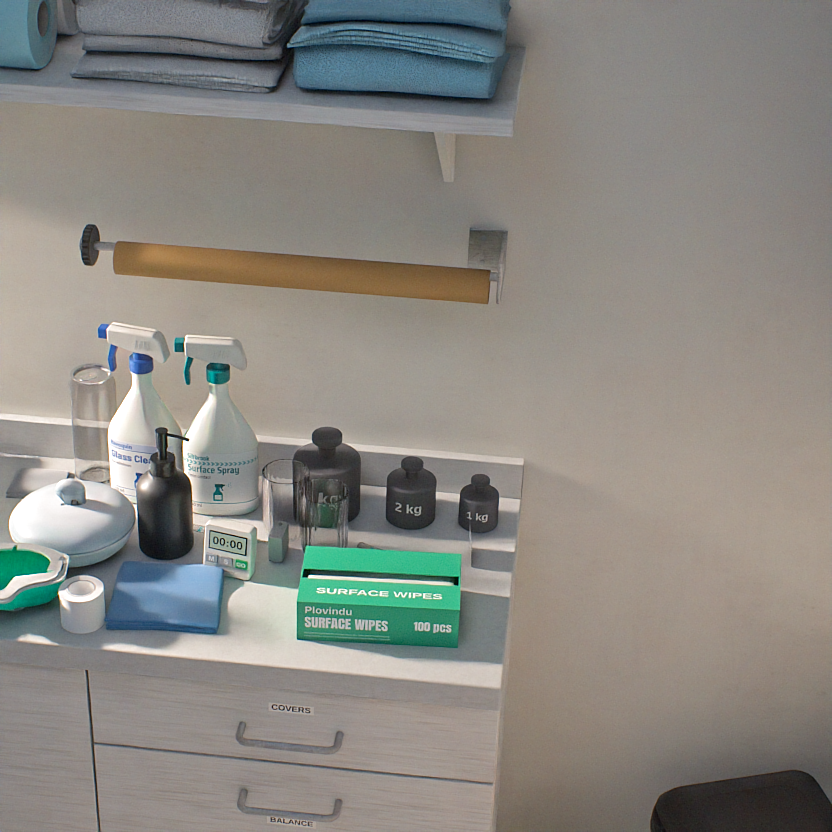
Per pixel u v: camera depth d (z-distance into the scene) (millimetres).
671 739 2665
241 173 2273
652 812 2545
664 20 2106
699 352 2327
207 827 2288
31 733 2240
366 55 1934
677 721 2646
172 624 2155
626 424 2395
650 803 2735
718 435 2387
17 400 2491
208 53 1959
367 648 2142
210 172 2277
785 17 2087
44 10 2003
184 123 2246
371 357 2389
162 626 2156
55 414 2496
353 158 2244
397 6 1890
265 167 2264
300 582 2158
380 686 2102
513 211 2255
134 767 2249
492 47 1895
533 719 2677
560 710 2662
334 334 2377
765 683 2591
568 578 2536
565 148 2203
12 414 2501
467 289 2201
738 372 2335
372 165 2246
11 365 2463
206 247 2333
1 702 2219
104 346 2429
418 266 2215
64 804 2297
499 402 2401
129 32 1943
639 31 2117
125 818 2297
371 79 1928
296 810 2254
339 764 2206
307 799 2242
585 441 2416
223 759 2224
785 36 2099
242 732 2172
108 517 2261
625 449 2415
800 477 2406
